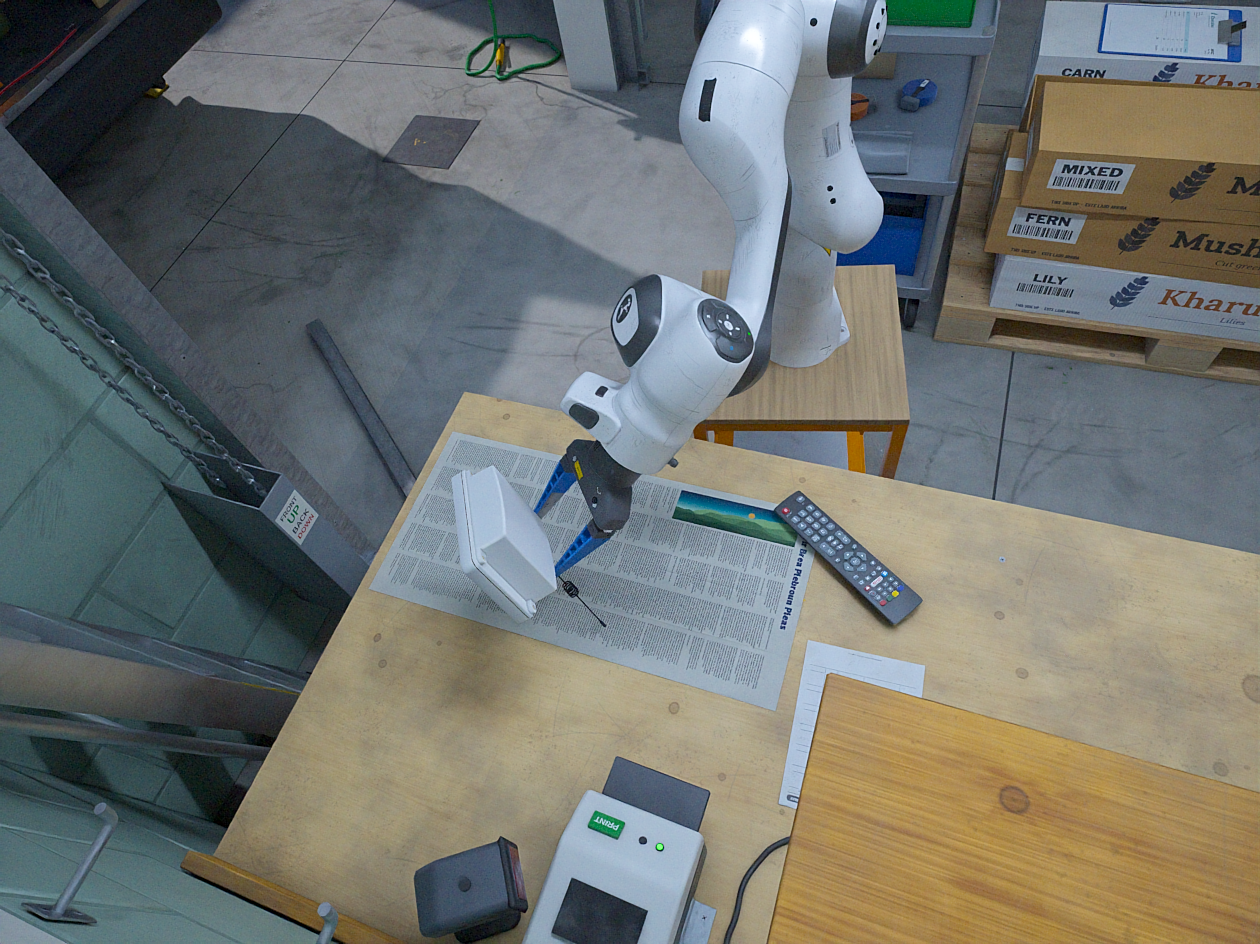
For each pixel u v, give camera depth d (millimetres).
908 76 2157
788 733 952
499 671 1046
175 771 1710
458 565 1139
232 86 3630
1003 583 1011
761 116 808
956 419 2146
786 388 1441
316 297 2782
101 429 1381
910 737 423
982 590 1010
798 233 1285
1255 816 381
